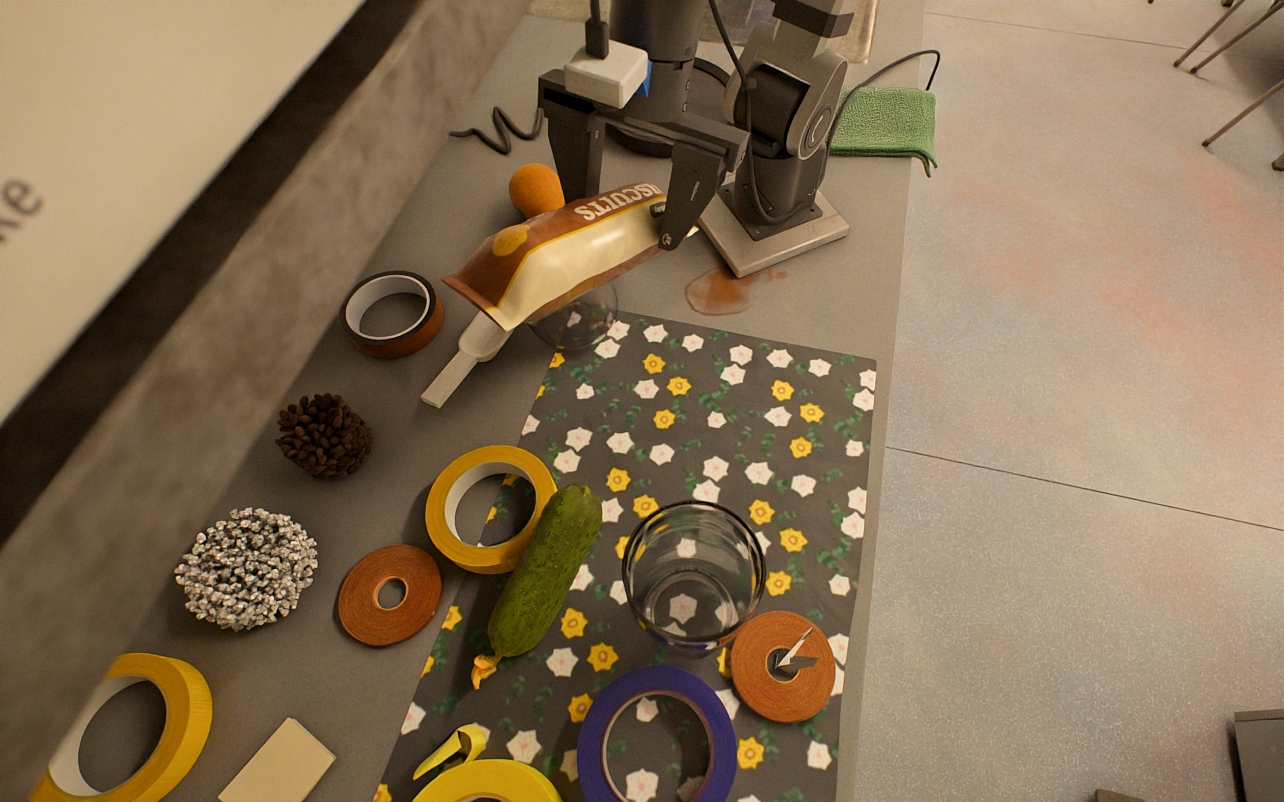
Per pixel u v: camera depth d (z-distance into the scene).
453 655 0.496
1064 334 1.769
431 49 0.183
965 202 2.015
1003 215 1.989
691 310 0.663
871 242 0.712
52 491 0.109
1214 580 1.439
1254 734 1.219
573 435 0.590
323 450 0.542
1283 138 2.179
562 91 0.435
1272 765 1.170
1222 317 1.803
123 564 0.122
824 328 0.654
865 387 0.619
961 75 2.332
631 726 0.474
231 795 0.445
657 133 0.438
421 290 0.655
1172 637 1.378
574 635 0.505
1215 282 1.865
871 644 1.366
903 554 1.462
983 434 1.614
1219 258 1.910
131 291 0.148
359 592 0.514
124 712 0.476
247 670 0.491
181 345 0.124
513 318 0.404
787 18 0.550
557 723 0.474
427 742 0.467
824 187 0.754
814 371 0.627
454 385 0.589
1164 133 2.186
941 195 2.029
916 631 1.379
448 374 0.592
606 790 0.432
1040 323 1.786
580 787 0.454
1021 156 2.122
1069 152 2.134
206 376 0.131
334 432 0.534
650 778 0.457
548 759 0.463
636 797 0.452
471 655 0.497
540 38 0.893
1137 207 2.011
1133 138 2.172
